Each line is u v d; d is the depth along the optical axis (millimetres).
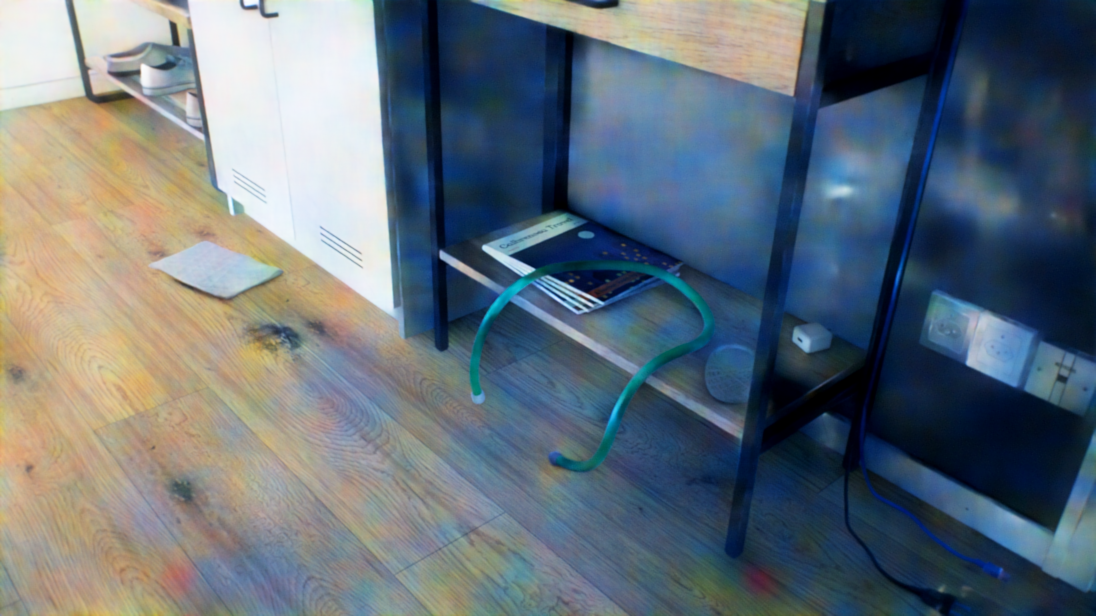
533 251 1664
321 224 1920
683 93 1596
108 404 1641
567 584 1309
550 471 1517
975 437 1385
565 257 1647
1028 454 1330
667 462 1544
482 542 1375
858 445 1503
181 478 1479
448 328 1890
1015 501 1369
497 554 1355
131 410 1628
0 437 1555
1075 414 1261
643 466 1534
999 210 1250
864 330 1472
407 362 1779
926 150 1257
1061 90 1146
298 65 1777
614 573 1329
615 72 1700
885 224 1385
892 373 1459
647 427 1624
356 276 1875
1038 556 1356
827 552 1376
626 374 1764
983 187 1257
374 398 1677
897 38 1130
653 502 1459
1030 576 1345
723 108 1542
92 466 1498
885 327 1376
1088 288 1196
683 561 1353
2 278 2019
